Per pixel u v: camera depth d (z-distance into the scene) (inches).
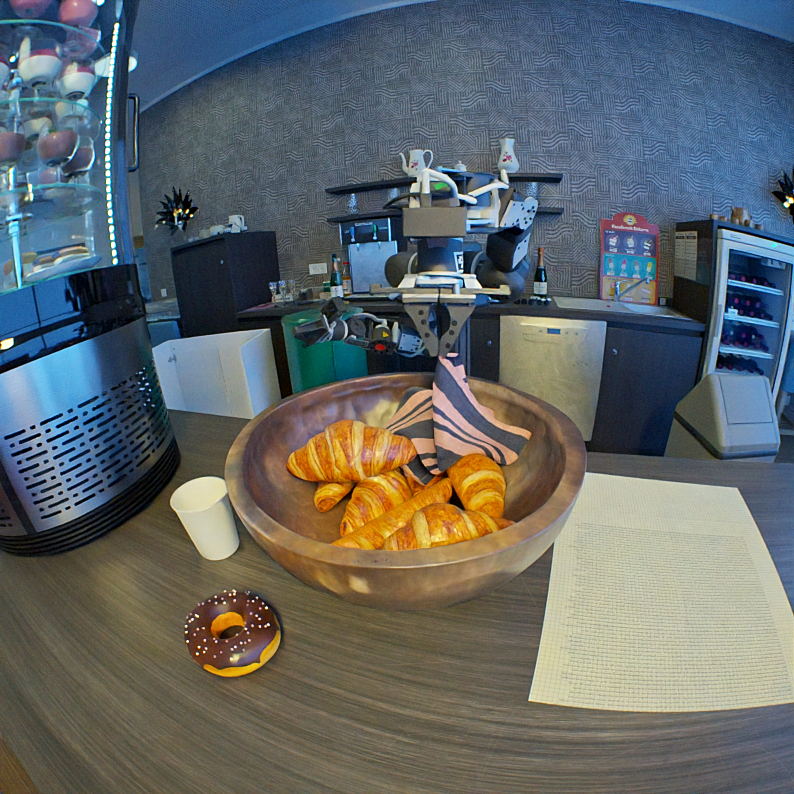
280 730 9.58
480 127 81.92
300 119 93.43
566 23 60.00
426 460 17.55
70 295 14.79
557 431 15.97
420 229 14.44
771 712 6.12
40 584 13.80
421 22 70.97
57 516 15.51
